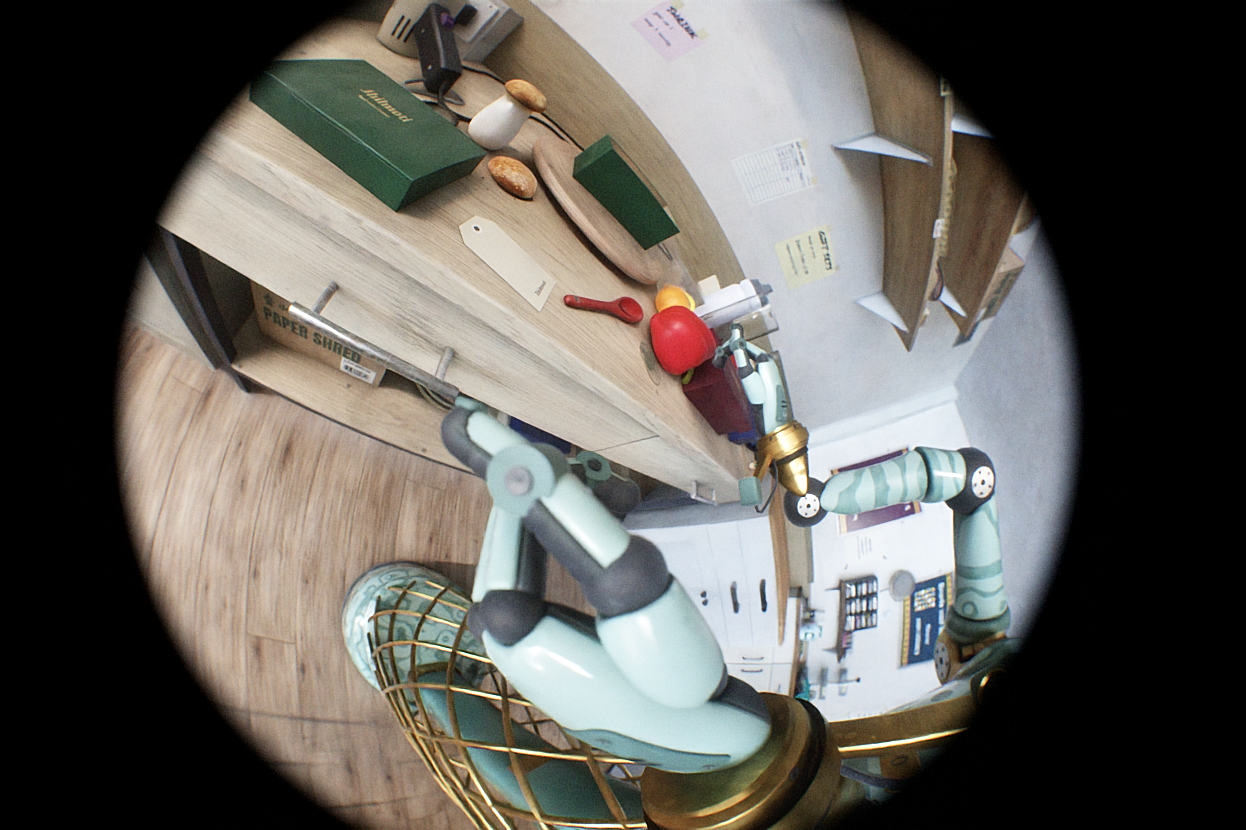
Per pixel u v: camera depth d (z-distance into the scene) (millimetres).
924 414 1197
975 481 103
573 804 114
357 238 111
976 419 754
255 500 325
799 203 499
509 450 53
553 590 992
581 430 385
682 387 416
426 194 137
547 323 212
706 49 209
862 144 260
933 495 140
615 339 291
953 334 664
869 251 542
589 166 264
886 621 897
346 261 134
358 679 347
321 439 522
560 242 261
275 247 98
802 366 1139
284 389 347
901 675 601
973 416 785
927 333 733
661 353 343
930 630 620
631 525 1296
